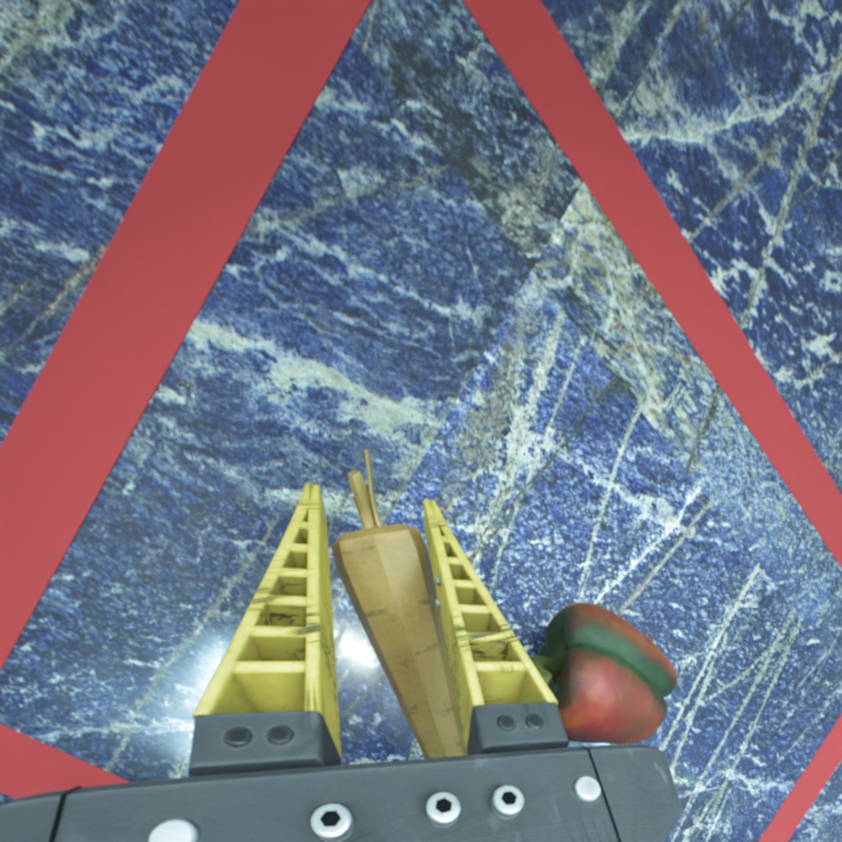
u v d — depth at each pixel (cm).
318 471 19.4
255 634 8.5
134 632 18.8
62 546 17.3
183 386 17.3
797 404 26.1
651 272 21.7
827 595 30.5
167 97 15.3
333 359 18.6
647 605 26.3
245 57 15.6
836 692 33.2
